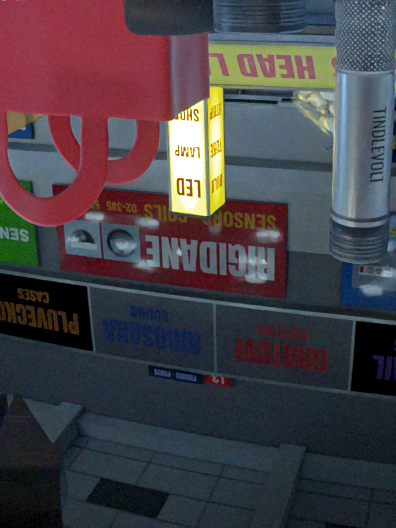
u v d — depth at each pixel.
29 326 11.874
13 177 0.666
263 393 10.921
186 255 10.564
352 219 0.307
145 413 11.805
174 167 2.096
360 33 0.284
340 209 0.311
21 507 0.132
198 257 10.508
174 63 0.608
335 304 10.088
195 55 0.650
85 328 11.484
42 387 12.406
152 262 10.791
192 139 2.045
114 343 11.381
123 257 10.935
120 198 10.650
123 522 10.005
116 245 10.913
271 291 10.281
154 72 0.595
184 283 10.715
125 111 0.614
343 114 0.298
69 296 11.398
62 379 12.187
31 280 11.562
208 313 10.639
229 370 10.818
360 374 10.112
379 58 0.287
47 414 12.163
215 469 11.119
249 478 10.875
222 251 10.351
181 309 10.773
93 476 11.011
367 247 0.309
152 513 10.158
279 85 1.848
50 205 0.648
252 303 10.385
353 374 10.149
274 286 10.242
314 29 1.668
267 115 9.620
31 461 0.157
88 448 11.685
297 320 10.190
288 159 9.702
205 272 10.543
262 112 9.631
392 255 9.529
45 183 11.098
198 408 11.412
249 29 0.343
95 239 11.007
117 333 11.301
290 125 9.555
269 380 10.629
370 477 10.401
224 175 2.167
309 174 9.297
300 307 10.206
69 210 0.643
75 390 12.165
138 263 10.878
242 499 10.417
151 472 11.092
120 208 10.700
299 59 1.742
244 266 10.306
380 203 0.306
